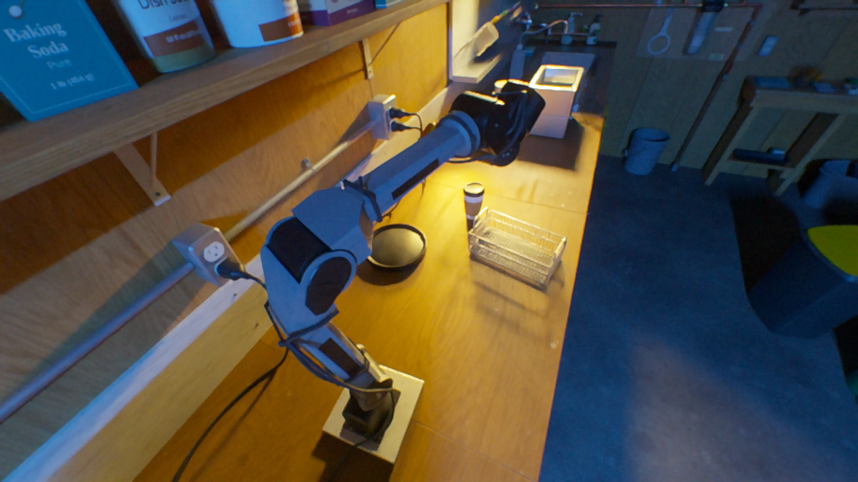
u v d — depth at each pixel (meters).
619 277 1.921
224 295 0.635
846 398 1.377
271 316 0.343
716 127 2.448
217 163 0.567
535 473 0.531
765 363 1.505
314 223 0.315
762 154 2.315
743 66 2.177
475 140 0.380
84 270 0.439
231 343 0.681
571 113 1.439
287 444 0.587
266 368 0.697
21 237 0.379
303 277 0.288
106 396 0.492
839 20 1.884
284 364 0.701
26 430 0.427
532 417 0.592
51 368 0.421
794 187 2.414
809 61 2.035
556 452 1.307
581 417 1.393
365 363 0.467
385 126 0.933
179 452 0.590
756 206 2.291
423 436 0.582
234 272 0.550
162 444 0.597
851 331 1.587
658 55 2.320
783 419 1.337
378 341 0.725
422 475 0.540
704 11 2.004
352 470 0.552
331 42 0.455
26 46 0.266
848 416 1.329
